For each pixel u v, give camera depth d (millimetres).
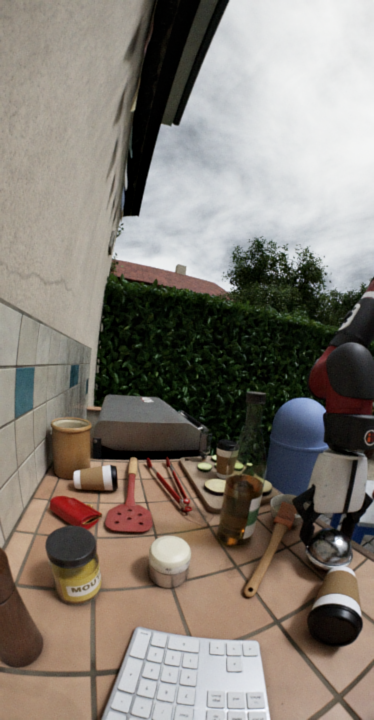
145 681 76
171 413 940
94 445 686
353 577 157
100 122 479
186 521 377
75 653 94
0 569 88
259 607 173
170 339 2243
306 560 247
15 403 319
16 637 71
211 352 2482
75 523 298
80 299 948
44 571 192
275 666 89
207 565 258
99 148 586
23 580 164
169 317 2230
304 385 2879
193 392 2335
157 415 875
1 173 182
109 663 92
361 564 206
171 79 724
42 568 195
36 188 292
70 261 661
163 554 225
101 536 299
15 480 292
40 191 311
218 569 249
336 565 196
